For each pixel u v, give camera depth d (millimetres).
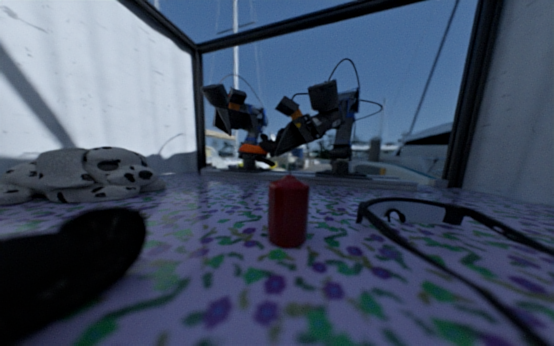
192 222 199
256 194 358
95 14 463
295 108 292
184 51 743
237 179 590
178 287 101
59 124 414
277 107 306
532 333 71
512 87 401
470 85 468
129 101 556
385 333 77
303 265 124
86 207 246
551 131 323
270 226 151
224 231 177
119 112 533
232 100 379
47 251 69
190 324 79
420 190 454
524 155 368
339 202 308
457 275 94
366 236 173
